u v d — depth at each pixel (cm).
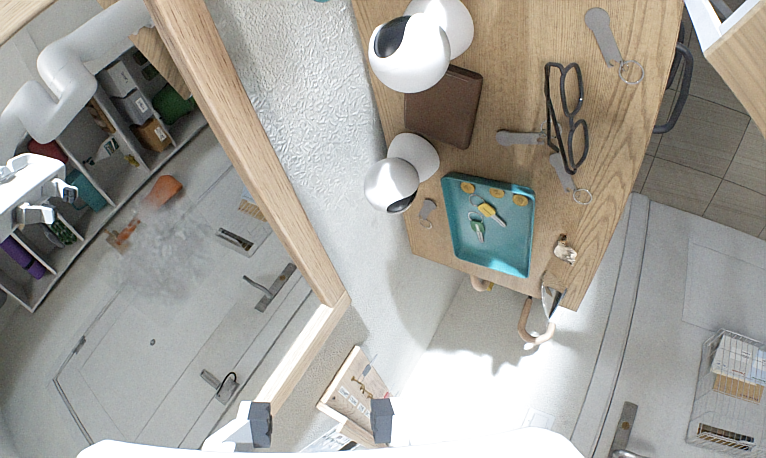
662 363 98.6
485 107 43.0
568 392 101.7
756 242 112.6
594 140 38.0
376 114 55.6
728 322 98.7
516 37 34.2
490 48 36.7
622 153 37.0
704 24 32.6
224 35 30.1
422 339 113.1
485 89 41.1
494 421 101.6
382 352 87.2
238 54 32.2
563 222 50.0
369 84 51.7
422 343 114.5
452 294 127.8
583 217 47.2
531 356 111.7
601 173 40.6
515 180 49.3
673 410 88.5
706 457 75.3
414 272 89.2
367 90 51.8
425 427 15.7
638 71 29.5
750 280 104.5
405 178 47.7
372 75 48.2
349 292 64.8
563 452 12.4
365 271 67.6
